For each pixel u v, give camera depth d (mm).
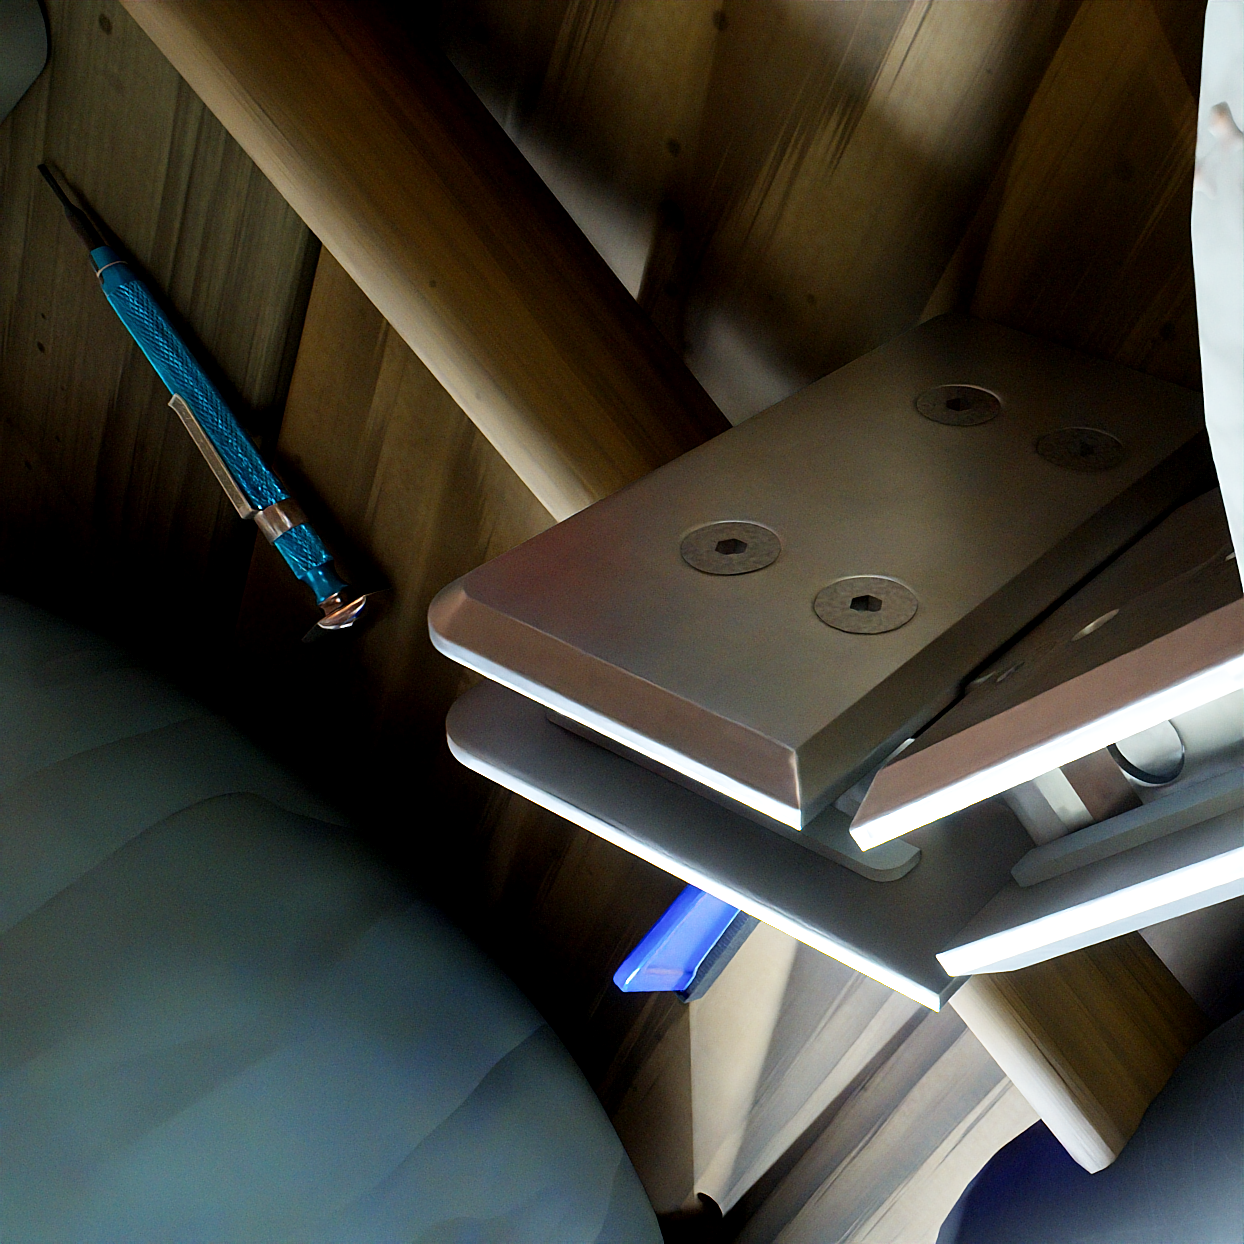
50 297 356
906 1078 320
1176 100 213
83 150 330
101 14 310
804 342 259
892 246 244
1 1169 275
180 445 354
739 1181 362
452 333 243
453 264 243
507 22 263
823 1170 345
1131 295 228
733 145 251
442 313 243
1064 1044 234
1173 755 154
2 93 324
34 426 380
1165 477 207
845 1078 329
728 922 305
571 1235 323
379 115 246
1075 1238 233
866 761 162
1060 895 148
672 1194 378
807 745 158
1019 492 199
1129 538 198
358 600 328
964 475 201
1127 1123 233
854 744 162
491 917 368
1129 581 173
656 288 270
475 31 267
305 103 245
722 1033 343
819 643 171
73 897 303
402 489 323
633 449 242
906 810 148
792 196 249
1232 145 69
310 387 324
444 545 324
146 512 371
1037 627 182
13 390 378
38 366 369
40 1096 283
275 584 358
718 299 264
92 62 317
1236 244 71
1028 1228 242
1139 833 147
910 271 244
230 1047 296
